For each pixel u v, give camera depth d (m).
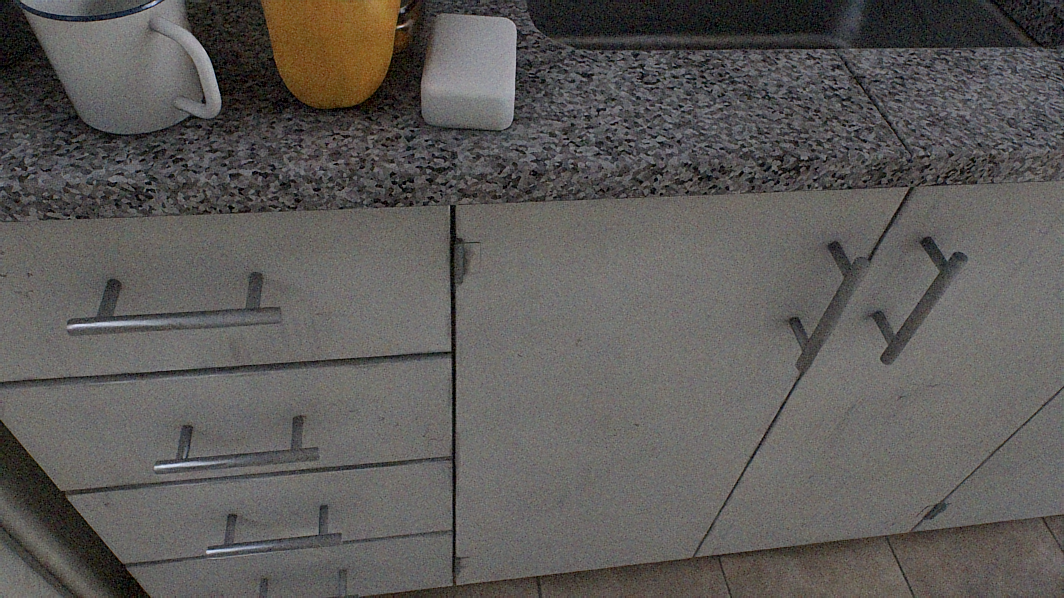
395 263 0.557
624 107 0.507
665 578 1.193
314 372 0.642
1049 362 0.818
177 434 0.681
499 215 0.536
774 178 0.496
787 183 0.501
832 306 0.610
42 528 0.810
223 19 0.539
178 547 0.848
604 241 0.572
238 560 0.895
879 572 1.227
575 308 0.628
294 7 0.409
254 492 0.780
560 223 0.551
